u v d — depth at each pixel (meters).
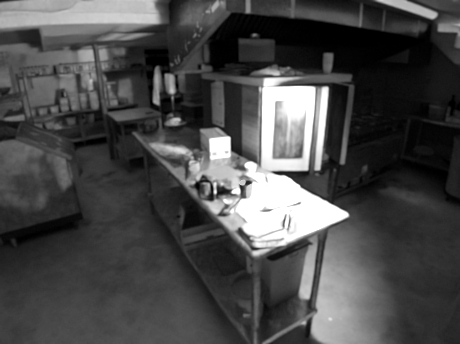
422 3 2.053
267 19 2.627
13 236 2.440
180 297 2.038
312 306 1.588
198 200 1.603
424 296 1.959
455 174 3.079
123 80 6.192
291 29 2.874
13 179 2.317
